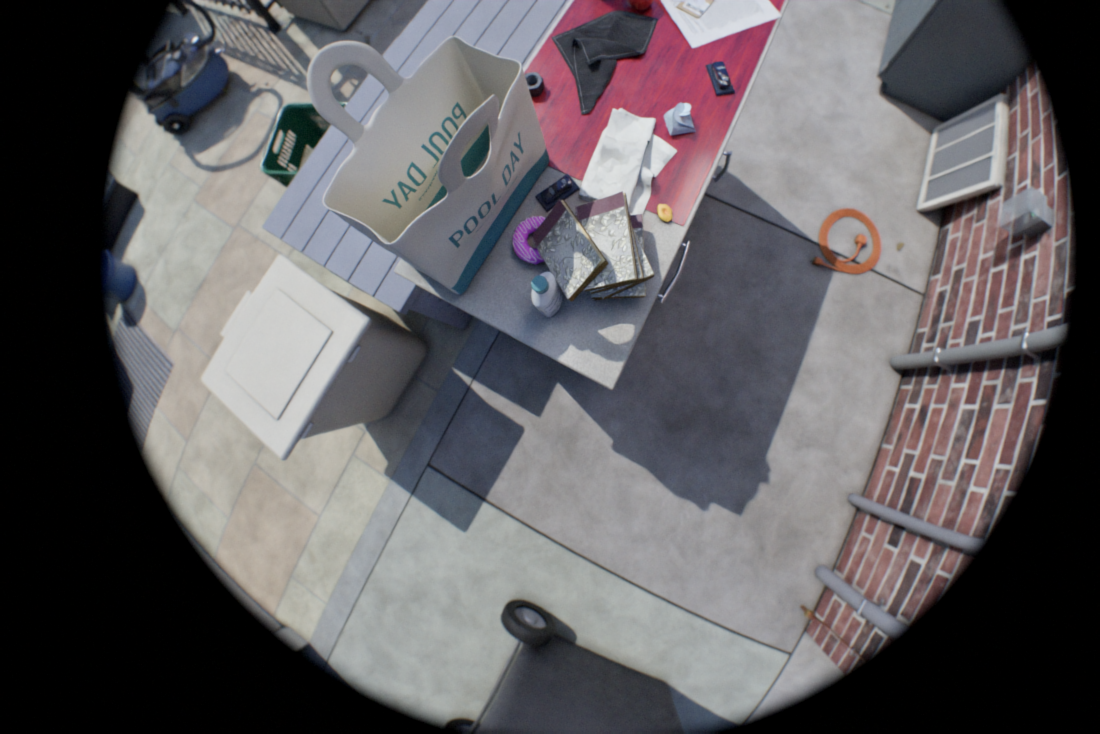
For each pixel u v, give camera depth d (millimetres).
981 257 1435
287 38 2331
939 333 1514
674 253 893
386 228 784
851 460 1548
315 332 1150
